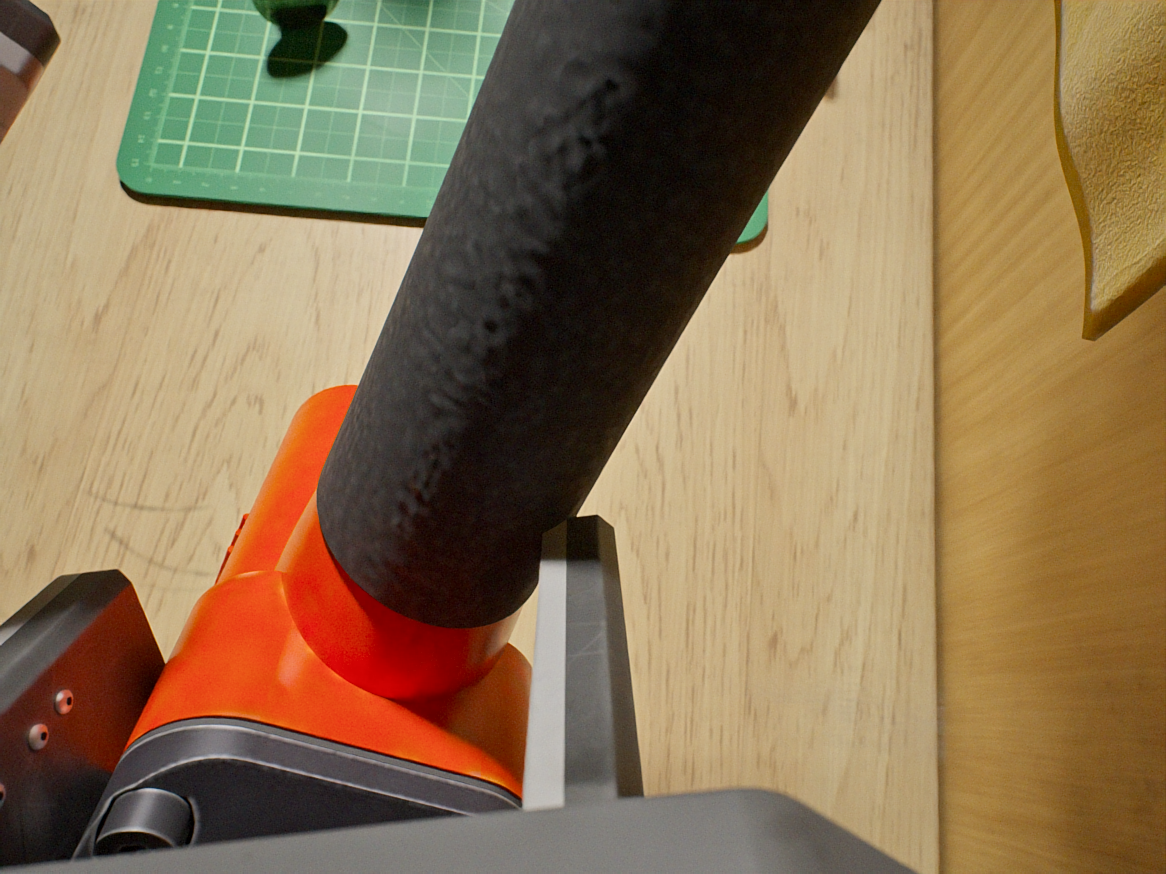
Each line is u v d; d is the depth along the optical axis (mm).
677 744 337
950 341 382
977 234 367
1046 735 272
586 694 76
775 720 341
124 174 397
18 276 385
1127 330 255
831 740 339
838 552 362
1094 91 171
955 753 331
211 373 375
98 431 365
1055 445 286
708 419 377
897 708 344
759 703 342
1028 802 278
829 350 390
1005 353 329
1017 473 309
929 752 339
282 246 394
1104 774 242
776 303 396
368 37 425
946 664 348
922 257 406
